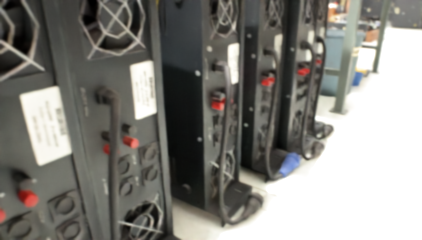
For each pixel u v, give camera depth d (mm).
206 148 565
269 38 680
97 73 356
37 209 313
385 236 574
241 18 563
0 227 284
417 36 3878
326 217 630
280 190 723
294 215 638
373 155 880
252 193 657
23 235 304
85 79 345
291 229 599
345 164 834
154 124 454
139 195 463
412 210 645
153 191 487
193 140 567
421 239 564
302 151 815
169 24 509
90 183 356
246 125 727
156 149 467
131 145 403
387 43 3182
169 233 541
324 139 984
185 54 511
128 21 402
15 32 280
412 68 2012
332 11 4163
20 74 274
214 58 523
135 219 475
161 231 534
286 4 703
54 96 301
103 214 413
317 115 1185
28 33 282
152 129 453
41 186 312
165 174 494
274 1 702
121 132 407
